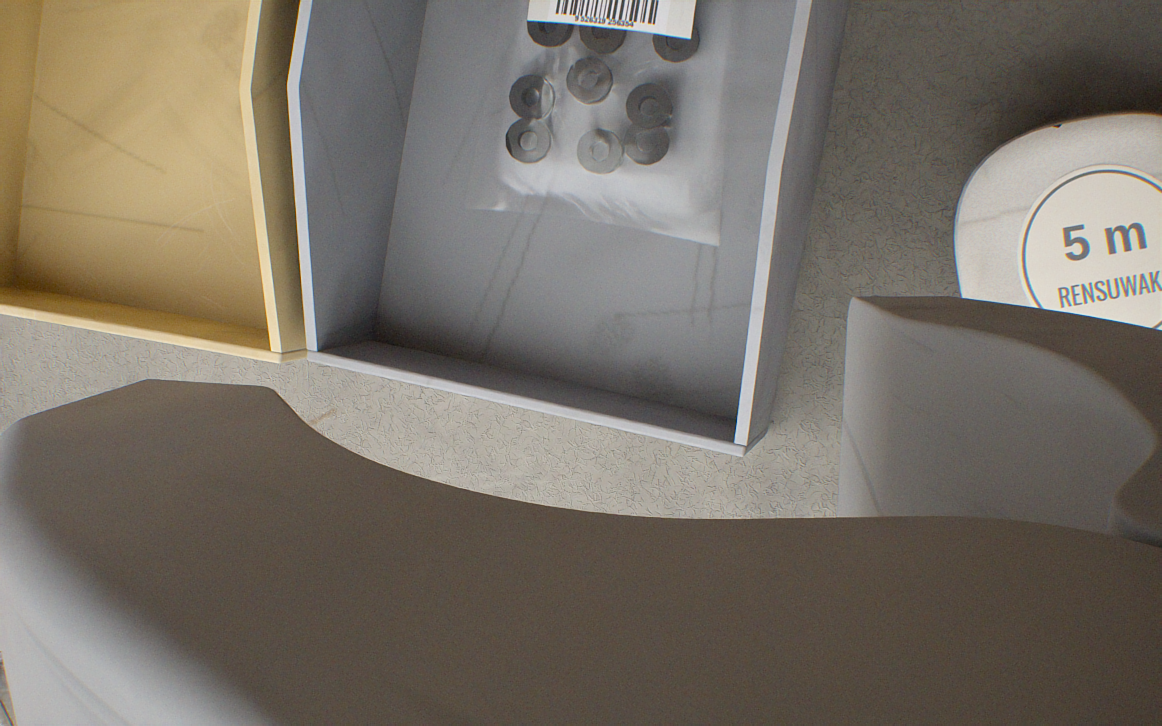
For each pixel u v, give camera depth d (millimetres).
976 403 128
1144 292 326
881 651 73
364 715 69
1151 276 325
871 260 379
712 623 76
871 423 151
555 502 414
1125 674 70
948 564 81
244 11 415
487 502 91
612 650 74
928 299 155
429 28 400
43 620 85
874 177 376
